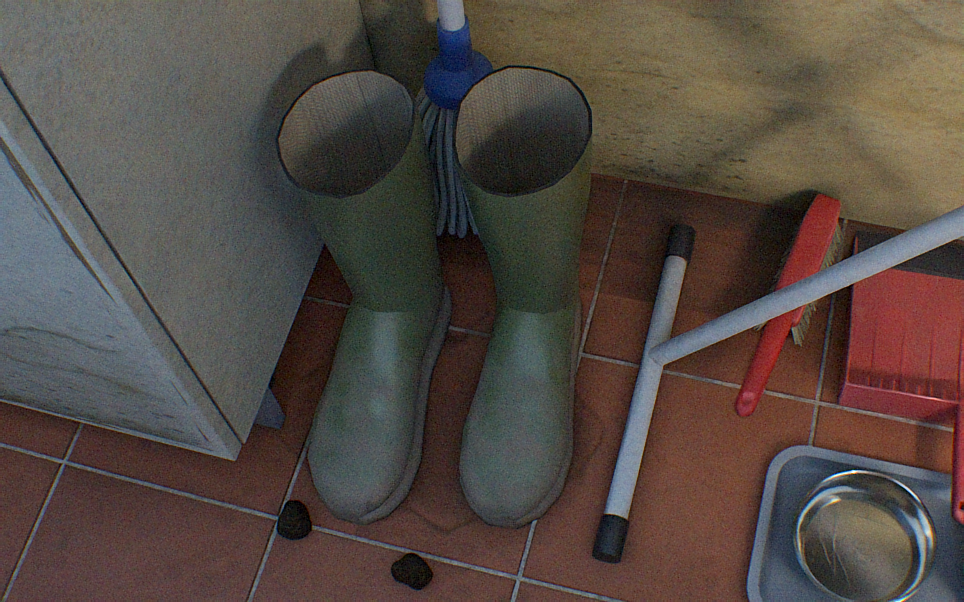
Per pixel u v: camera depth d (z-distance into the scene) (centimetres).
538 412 114.4
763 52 113.3
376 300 114.2
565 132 106.6
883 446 118.8
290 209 115.4
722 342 126.0
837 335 125.4
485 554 116.6
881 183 125.4
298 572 117.1
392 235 103.7
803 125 120.9
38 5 69.8
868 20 105.9
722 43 113.8
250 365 113.2
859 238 130.7
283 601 115.7
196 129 93.1
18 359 106.3
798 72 114.4
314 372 128.0
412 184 101.3
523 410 114.5
